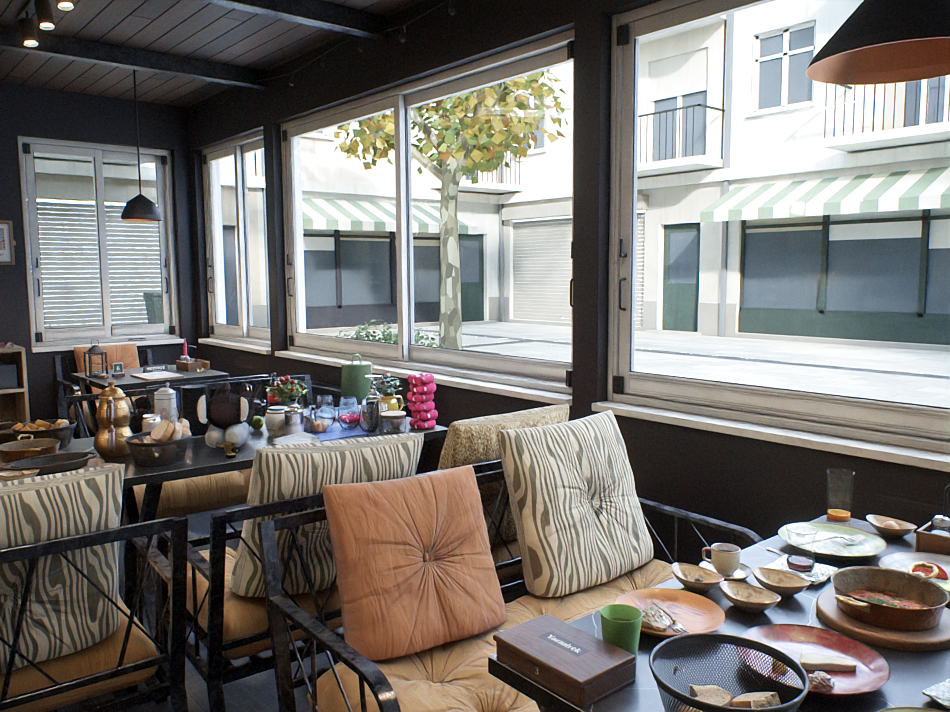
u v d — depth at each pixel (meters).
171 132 6.051
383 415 3.113
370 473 2.150
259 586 2.099
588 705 1.156
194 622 2.124
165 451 2.607
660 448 2.873
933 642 1.315
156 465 2.609
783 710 0.999
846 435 2.401
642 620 1.401
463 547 1.970
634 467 2.973
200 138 5.964
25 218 5.498
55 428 2.826
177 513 3.405
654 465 2.900
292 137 4.996
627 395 3.050
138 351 5.989
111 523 1.825
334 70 4.413
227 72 4.856
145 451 2.585
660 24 2.817
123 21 4.024
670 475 2.848
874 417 2.343
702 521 2.363
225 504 3.532
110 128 5.764
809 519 2.453
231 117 5.509
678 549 2.844
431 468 3.980
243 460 2.701
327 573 2.170
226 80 4.858
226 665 2.091
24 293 5.481
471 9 3.491
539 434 2.235
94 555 1.814
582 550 2.168
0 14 3.903
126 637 1.879
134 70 4.856
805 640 1.335
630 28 2.918
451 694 1.692
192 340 6.280
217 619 1.973
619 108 2.980
